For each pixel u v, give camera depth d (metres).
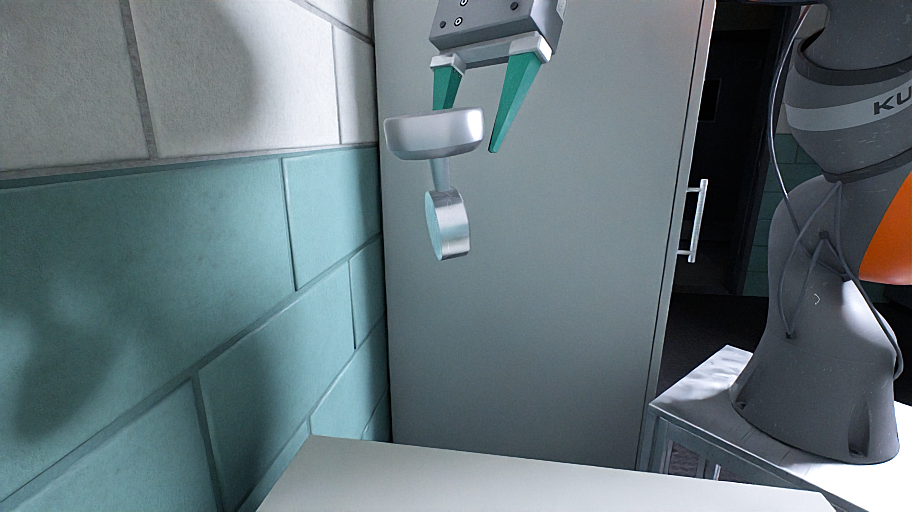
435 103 0.381
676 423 0.794
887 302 3.188
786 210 0.728
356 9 0.794
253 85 0.501
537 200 0.894
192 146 0.412
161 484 0.395
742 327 2.805
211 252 0.445
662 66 0.791
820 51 0.551
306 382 0.663
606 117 0.830
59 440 0.303
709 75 4.448
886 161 0.566
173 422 0.406
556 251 0.917
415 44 0.848
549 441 1.050
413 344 1.035
